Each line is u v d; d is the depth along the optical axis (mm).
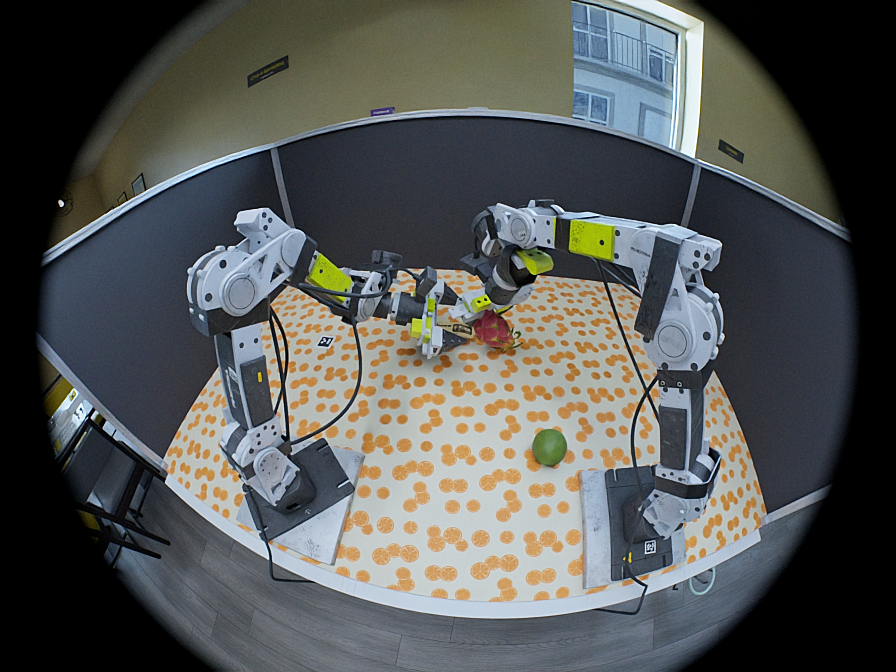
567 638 542
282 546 308
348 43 873
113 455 583
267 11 565
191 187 425
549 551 317
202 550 709
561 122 575
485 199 792
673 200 648
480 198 792
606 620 565
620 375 582
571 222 266
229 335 263
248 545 293
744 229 394
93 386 195
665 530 225
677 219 686
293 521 329
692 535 261
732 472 322
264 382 270
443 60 966
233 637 382
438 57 954
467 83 1054
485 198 790
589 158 643
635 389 546
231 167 547
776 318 307
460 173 746
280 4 551
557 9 612
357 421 518
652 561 240
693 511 187
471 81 1043
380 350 674
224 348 242
